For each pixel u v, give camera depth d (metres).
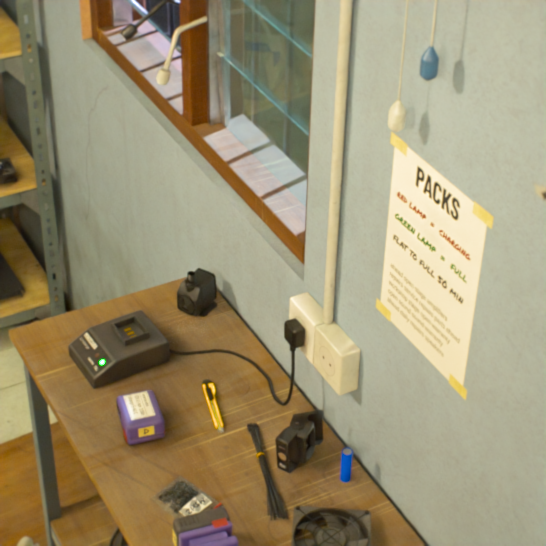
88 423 2.195
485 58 1.508
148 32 2.828
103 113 2.900
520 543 1.751
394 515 2.040
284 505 2.052
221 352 2.359
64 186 3.382
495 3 1.460
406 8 1.563
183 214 2.606
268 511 2.029
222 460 2.131
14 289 3.578
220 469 2.114
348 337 2.056
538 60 1.419
